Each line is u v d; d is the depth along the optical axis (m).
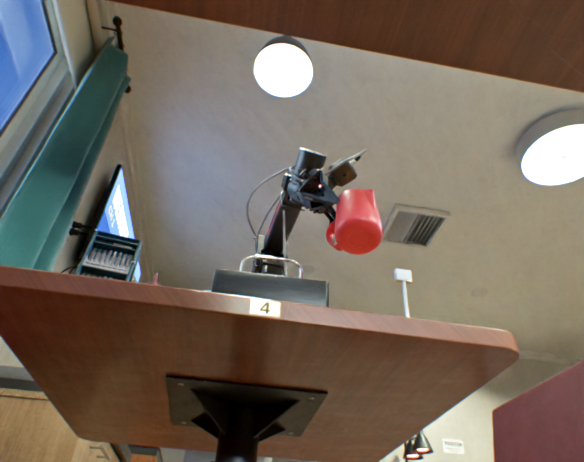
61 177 1.659
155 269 4.060
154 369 0.771
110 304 0.602
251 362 0.731
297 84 1.665
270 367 0.743
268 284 0.676
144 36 2.356
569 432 0.917
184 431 1.060
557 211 3.245
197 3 0.289
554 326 4.549
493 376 0.732
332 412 0.907
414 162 2.946
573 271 3.805
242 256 3.846
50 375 0.815
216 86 2.569
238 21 0.297
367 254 3.747
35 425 1.325
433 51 0.308
